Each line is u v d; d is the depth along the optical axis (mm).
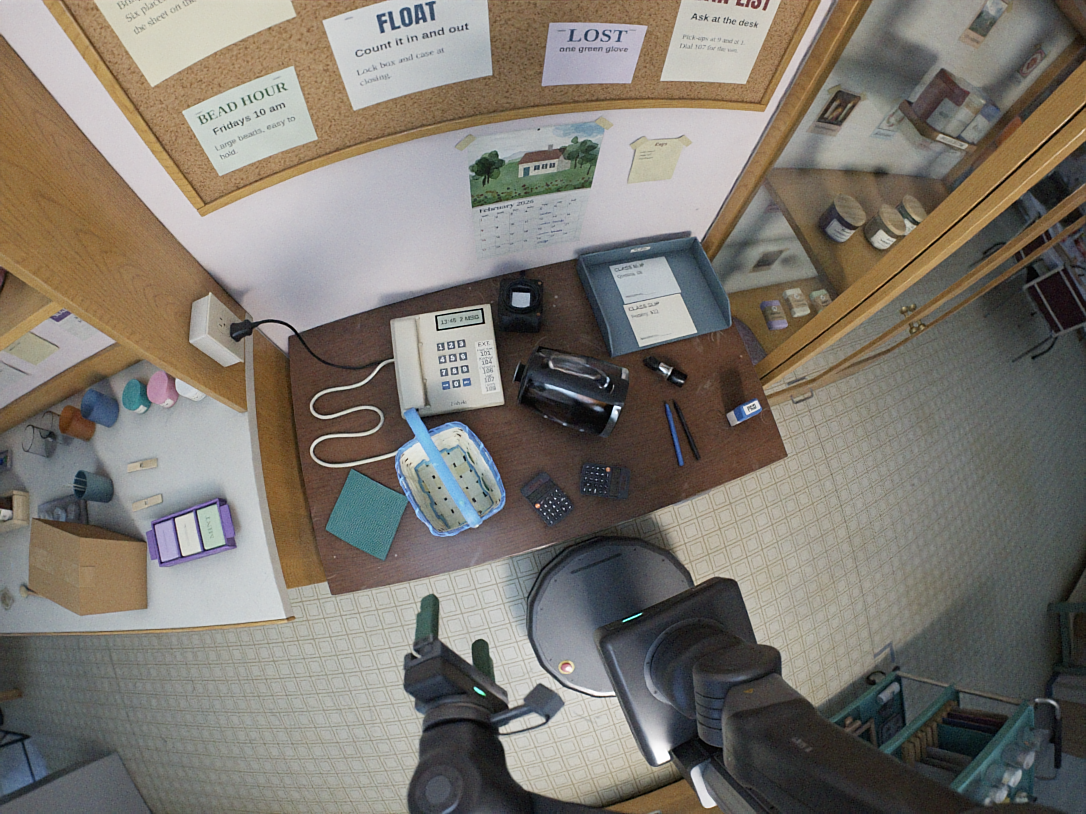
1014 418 1912
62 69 181
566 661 1181
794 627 1470
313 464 839
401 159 595
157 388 646
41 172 205
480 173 680
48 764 719
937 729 823
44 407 619
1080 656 1191
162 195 425
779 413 1757
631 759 1267
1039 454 1850
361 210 666
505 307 897
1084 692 965
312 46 343
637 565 1294
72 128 238
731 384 968
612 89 559
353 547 796
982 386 1950
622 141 697
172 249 497
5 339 239
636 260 1044
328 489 827
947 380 1922
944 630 1456
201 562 601
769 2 409
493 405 900
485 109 540
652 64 520
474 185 703
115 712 989
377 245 769
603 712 1335
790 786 214
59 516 555
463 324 888
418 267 883
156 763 948
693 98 602
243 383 707
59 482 584
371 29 355
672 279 1034
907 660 1409
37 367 523
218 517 611
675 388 954
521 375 837
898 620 1479
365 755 1184
